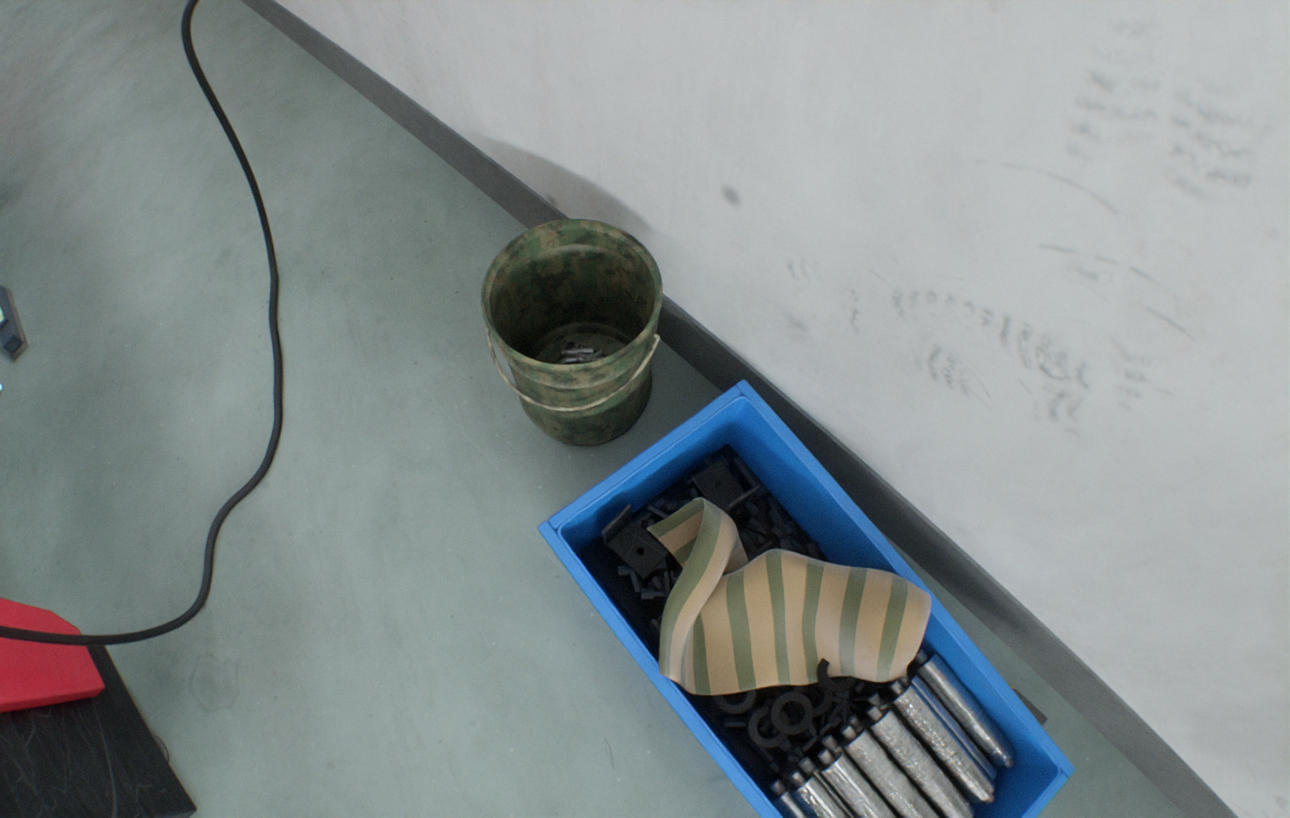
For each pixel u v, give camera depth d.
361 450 0.787
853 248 0.469
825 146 0.418
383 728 0.644
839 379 0.606
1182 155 0.229
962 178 0.349
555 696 0.664
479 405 0.814
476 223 0.941
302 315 0.876
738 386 0.680
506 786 0.621
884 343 0.517
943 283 0.420
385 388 0.825
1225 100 0.194
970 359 0.448
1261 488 0.288
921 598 0.547
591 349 0.809
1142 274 0.289
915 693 0.558
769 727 0.599
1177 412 0.319
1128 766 0.594
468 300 0.882
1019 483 0.490
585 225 0.660
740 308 0.658
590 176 0.698
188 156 1.041
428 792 0.615
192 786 0.597
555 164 0.739
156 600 0.695
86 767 0.435
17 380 0.836
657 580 0.672
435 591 0.713
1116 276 0.304
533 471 0.776
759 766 0.608
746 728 0.594
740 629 0.600
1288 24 0.147
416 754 0.633
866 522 0.615
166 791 0.520
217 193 0.992
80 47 1.299
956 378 0.474
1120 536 0.424
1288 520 0.278
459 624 0.697
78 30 1.352
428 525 0.747
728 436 0.765
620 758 0.635
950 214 0.375
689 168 0.555
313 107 1.078
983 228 0.362
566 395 0.647
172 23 1.284
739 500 0.642
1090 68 0.241
